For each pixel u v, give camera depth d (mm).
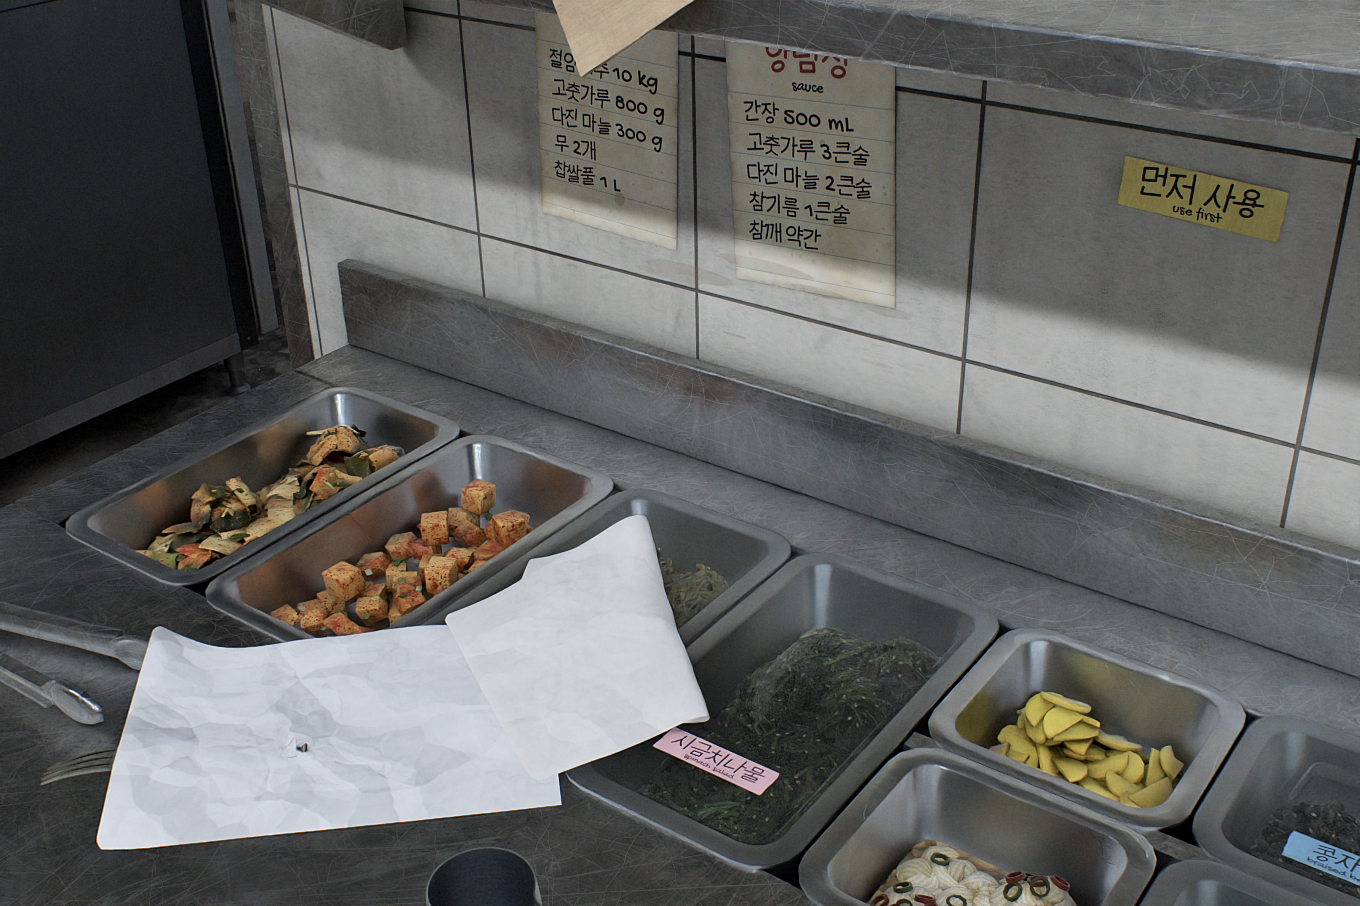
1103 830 921
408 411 1428
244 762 984
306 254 1589
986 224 1104
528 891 776
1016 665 1090
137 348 3087
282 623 1129
